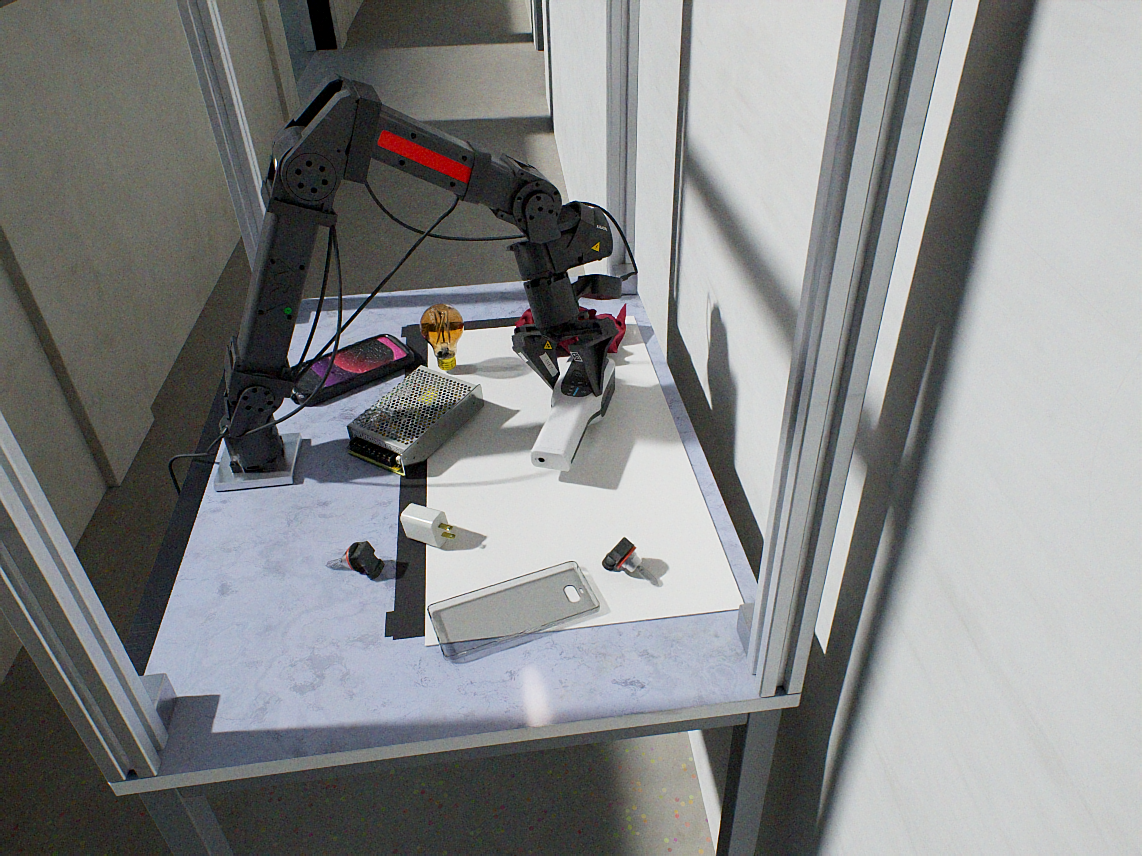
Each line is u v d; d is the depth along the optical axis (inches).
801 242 30.98
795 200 31.31
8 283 74.06
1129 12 14.40
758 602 29.26
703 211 46.13
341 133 33.26
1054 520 17.33
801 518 25.35
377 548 37.00
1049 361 17.10
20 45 79.07
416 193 150.63
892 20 17.31
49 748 64.50
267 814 59.71
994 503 19.47
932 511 22.46
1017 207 17.81
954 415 20.95
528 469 40.83
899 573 24.76
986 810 20.95
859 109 18.33
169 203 109.99
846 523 28.59
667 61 53.03
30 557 22.65
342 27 237.81
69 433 81.87
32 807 60.83
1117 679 15.86
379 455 40.81
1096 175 15.41
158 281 104.70
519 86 202.12
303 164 33.36
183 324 111.40
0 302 72.72
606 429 43.19
